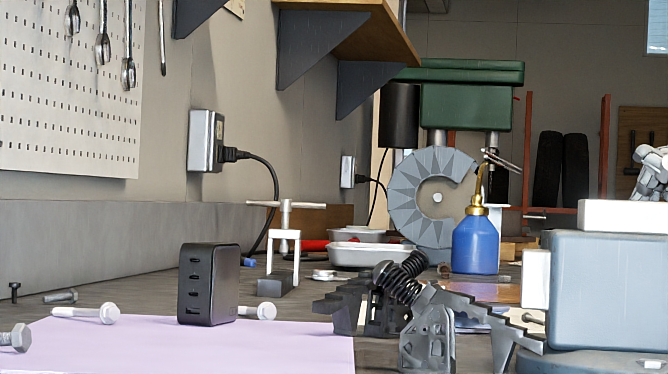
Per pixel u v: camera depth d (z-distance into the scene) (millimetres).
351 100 4068
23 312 1229
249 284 1749
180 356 925
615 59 10438
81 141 1597
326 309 1092
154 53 1986
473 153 10563
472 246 2227
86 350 936
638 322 896
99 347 957
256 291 1627
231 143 2563
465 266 2231
